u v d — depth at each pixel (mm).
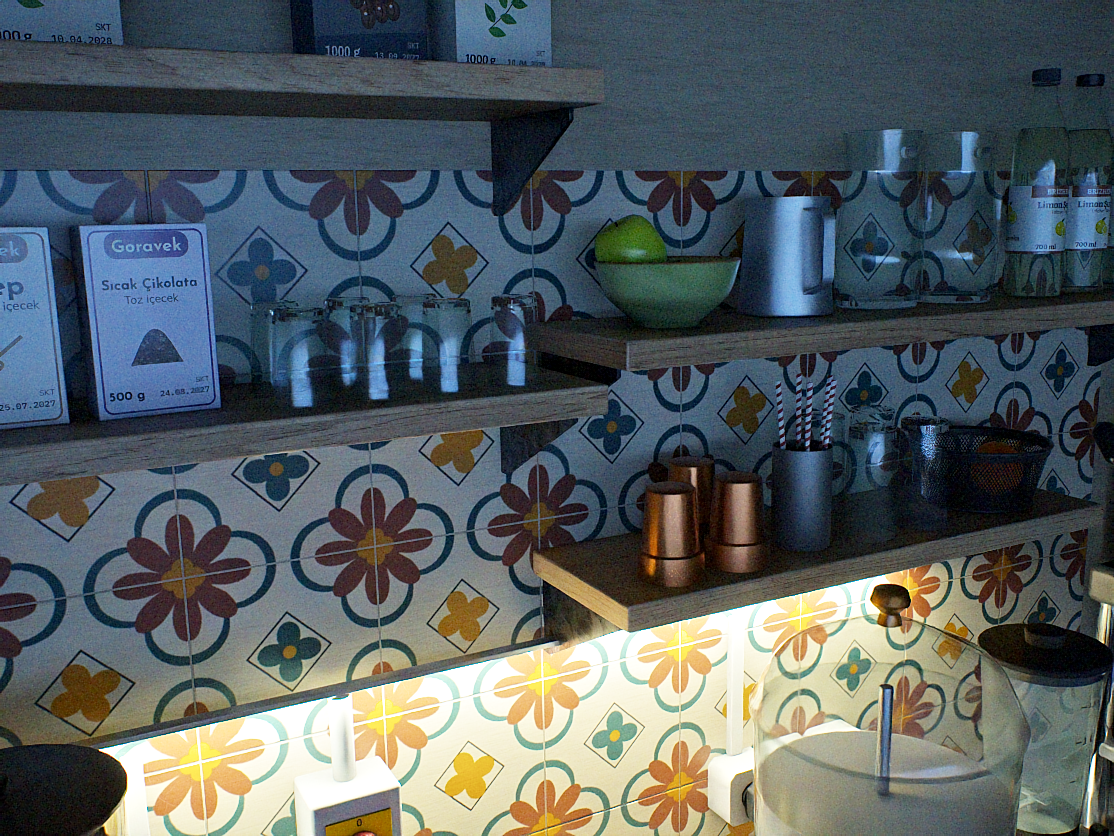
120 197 1010
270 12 1048
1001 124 1537
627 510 1339
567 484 1292
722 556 1196
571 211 1234
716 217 1329
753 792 1429
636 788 1420
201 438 868
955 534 1316
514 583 1280
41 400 876
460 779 1290
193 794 1138
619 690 1380
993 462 1368
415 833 1273
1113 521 1814
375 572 1195
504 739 1310
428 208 1153
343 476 1158
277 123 1068
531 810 1346
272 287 1089
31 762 888
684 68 1277
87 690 1070
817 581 1214
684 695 1432
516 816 1337
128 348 899
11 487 1007
